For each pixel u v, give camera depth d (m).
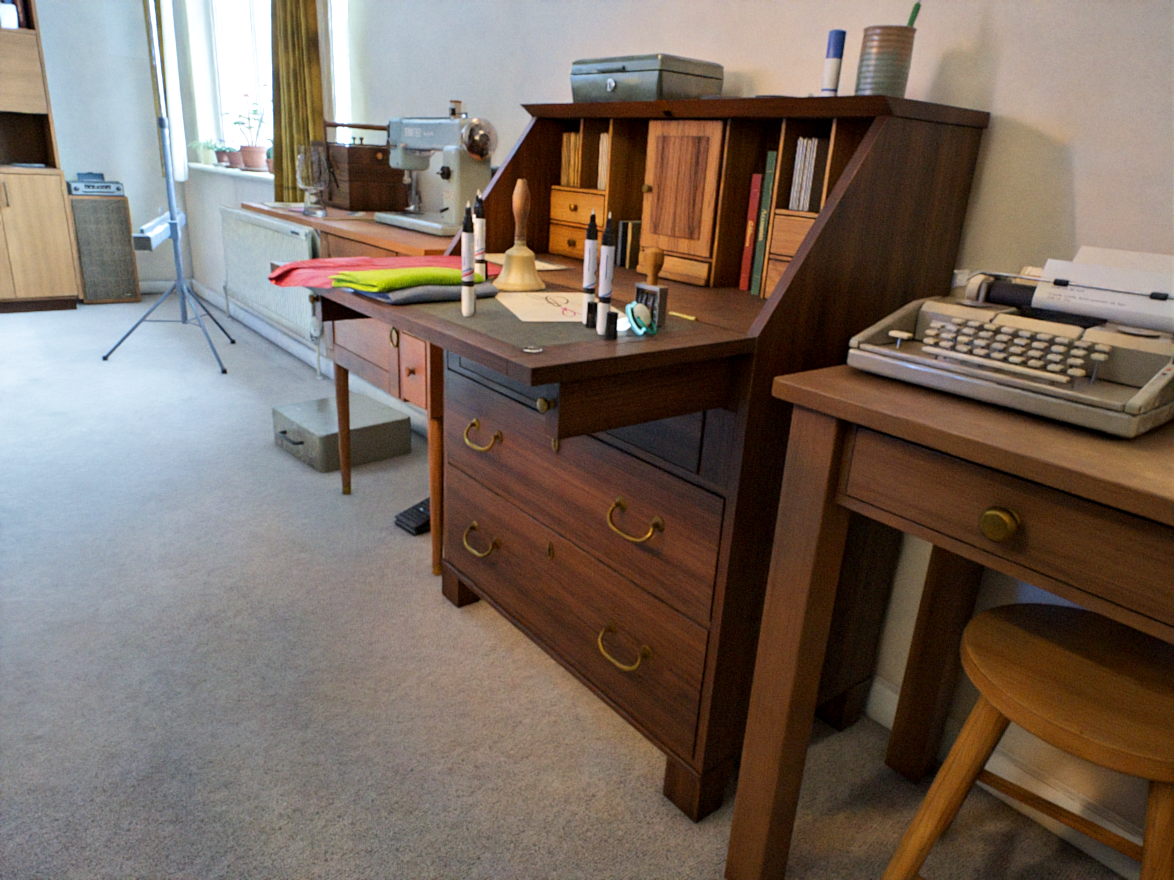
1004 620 0.972
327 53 2.681
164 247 4.982
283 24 2.713
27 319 4.155
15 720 1.353
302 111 2.725
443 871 1.117
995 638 0.932
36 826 1.150
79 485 2.258
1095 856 1.196
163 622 1.648
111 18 4.485
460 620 1.717
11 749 1.290
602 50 1.779
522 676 1.545
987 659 0.889
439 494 1.822
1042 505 0.722
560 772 1.310
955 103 1.194
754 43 1.459
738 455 1.035
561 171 1.654
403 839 1.165
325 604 1.747
